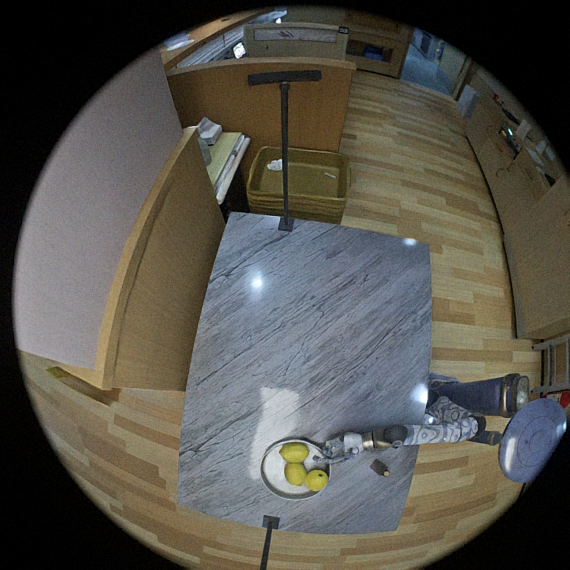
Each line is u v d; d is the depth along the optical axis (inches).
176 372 34.77
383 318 38.71
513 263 73.13
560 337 55.97
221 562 44.73
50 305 12.03
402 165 91.25
